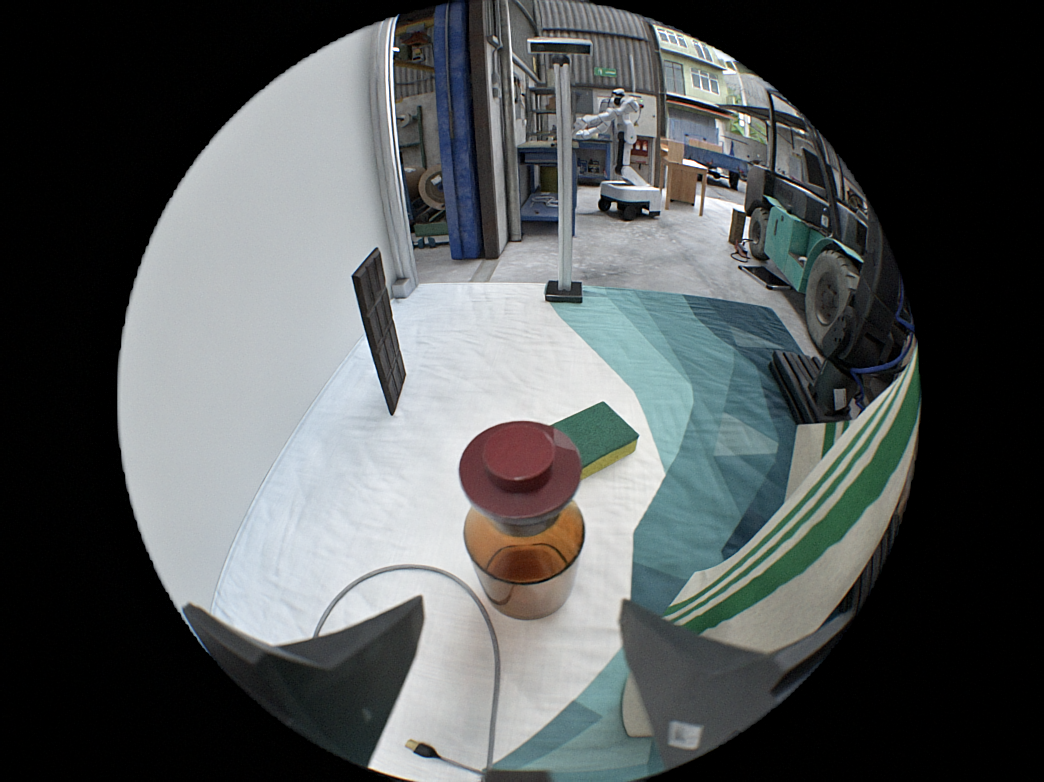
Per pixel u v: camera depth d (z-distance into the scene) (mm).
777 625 96
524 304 586
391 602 250
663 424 380
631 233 3265
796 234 2011
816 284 1742
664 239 3162
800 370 395
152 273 147
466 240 2627
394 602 250
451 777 129
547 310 568
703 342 494
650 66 3755
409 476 345
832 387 306
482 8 1226
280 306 352
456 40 1492
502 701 191
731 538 273
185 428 223
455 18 1294
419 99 4722
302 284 385
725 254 2948
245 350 304
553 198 3664
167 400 198
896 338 1154
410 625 91
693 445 356
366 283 316
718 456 342
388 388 386
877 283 185
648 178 5302
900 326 1204
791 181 2227
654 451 354
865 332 225
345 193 431
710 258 2830
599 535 291
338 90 319
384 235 568
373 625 79
